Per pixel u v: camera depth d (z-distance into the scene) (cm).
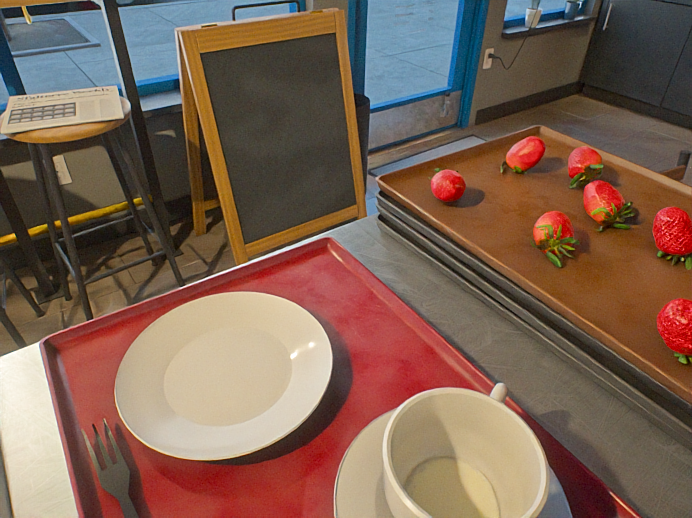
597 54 351.3
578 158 55.2
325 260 52.7
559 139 66.9
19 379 40.1
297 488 32.9
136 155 205.3
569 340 42.0
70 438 34.9
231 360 40.8
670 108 325.0
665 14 309.4
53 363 40.5
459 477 31.7
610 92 360.7
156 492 32.5
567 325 40.3
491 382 38.8
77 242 207.8
